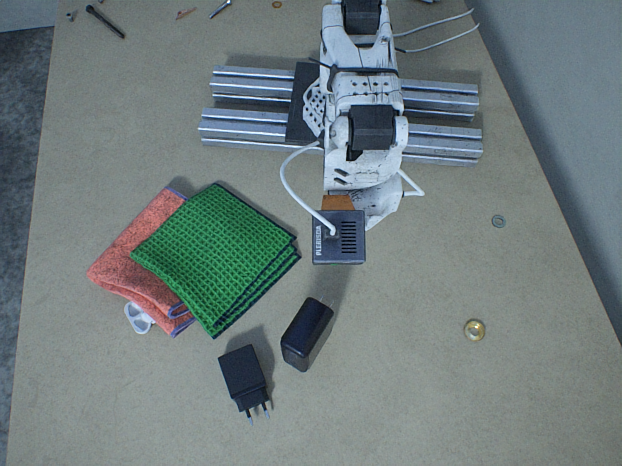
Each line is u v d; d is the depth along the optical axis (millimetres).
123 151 722
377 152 402
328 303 613
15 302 1464
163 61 806
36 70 1904
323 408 556
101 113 755
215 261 611
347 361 580
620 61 684
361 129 369
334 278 629
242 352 561
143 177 700
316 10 862
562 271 633
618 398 559
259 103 757
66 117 752
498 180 697
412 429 545
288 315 606
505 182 696
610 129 724
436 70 796
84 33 838
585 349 586
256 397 544
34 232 660
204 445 538
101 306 612
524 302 613
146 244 617
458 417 551
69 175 702
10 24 1973
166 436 542
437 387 566
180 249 618
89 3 874
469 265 637
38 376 571
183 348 587
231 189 691
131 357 582
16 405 556
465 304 612
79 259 641
